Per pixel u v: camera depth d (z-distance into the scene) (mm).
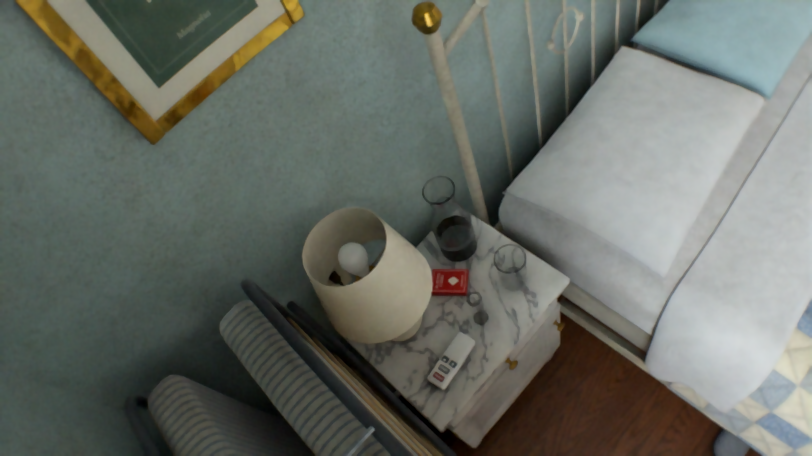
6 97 535
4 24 497
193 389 823
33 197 617
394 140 1116
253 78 784
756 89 1234
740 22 1286
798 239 1050
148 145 710
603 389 1611
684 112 1169
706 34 1311
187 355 987
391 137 1104
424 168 1252
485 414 1370
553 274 1179
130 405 776
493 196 1597
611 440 1518
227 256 937
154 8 598
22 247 637
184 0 622
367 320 946
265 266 1026
